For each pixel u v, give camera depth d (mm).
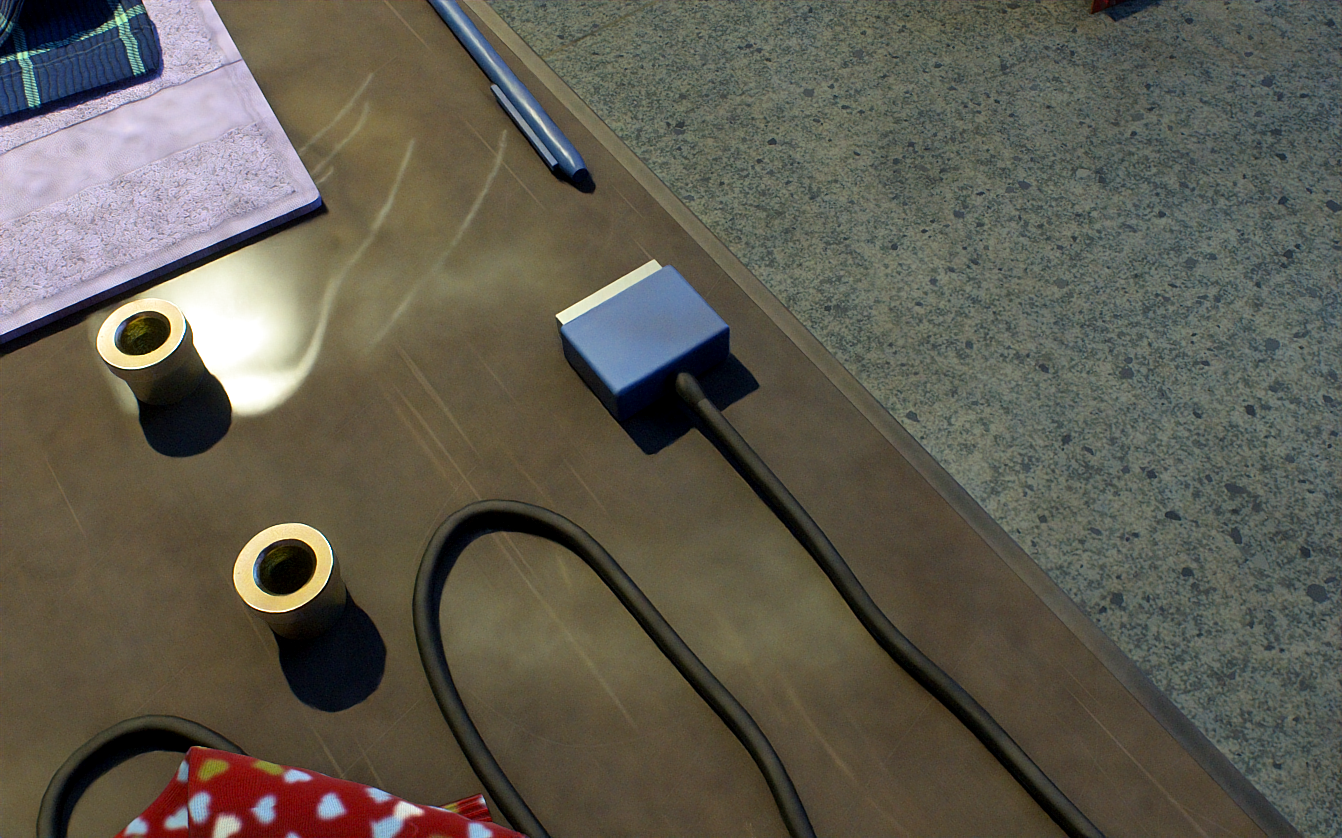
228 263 451
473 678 365
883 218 1641
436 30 513
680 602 375
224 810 325
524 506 388
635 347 404
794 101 1760
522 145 477
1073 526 1394
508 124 483
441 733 356
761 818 340
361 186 469
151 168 470
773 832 338
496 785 342
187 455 408
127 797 349
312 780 331
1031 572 377
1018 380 1500
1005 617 369
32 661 372
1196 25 1816
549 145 467
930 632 367
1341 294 1551
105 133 481
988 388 1495
